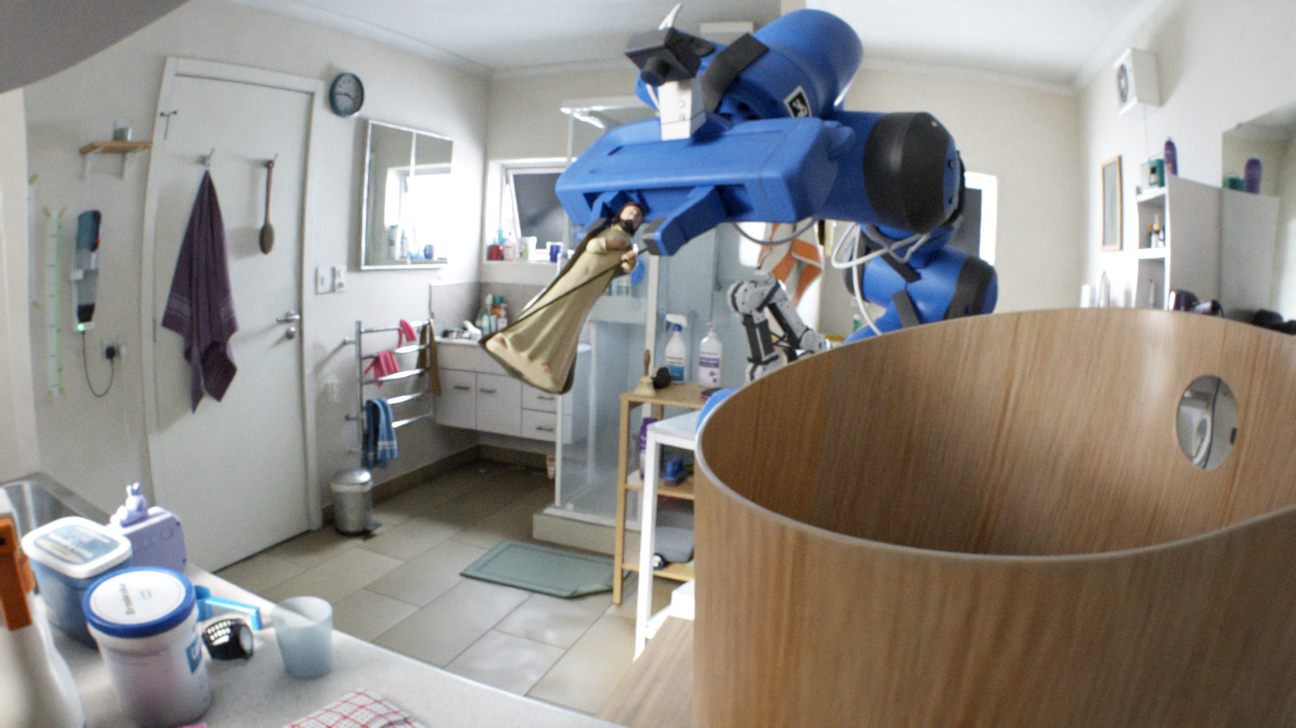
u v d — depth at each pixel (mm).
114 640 408
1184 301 1326
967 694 137
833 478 353
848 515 360
